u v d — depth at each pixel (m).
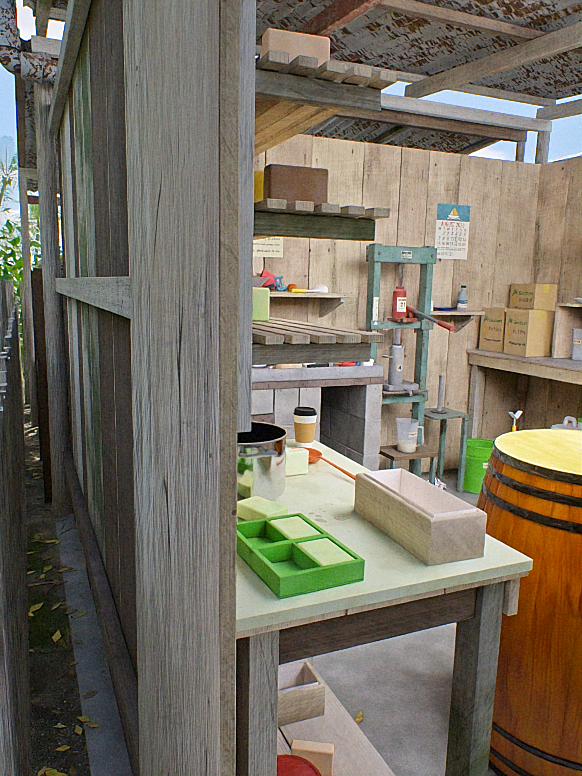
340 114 3.947
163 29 0.576
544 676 1.508
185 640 0.687
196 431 0.651
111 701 1.971
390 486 1.237
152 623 0.688
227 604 0.782
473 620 1.051
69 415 3.376
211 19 0.596
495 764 1.705
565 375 3.605
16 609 1.208
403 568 0.982
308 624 0.912
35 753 1.749
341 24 2.696
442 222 4.128
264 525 1.082
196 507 0.666
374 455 3.460
